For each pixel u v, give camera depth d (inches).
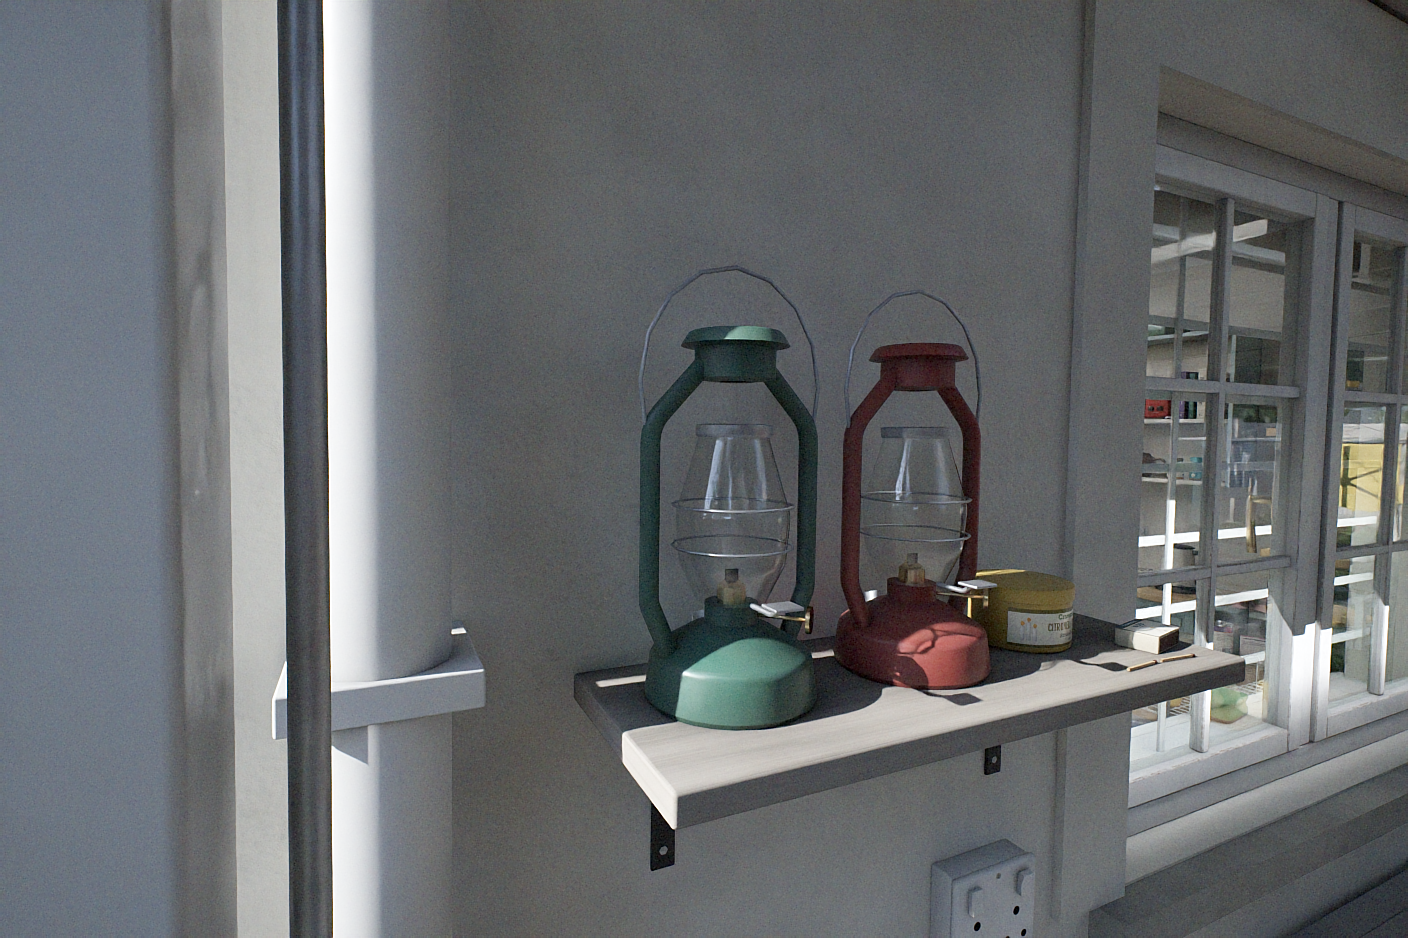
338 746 15.19
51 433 6.11
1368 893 44.75
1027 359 29.79
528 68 20.16
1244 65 34.90
